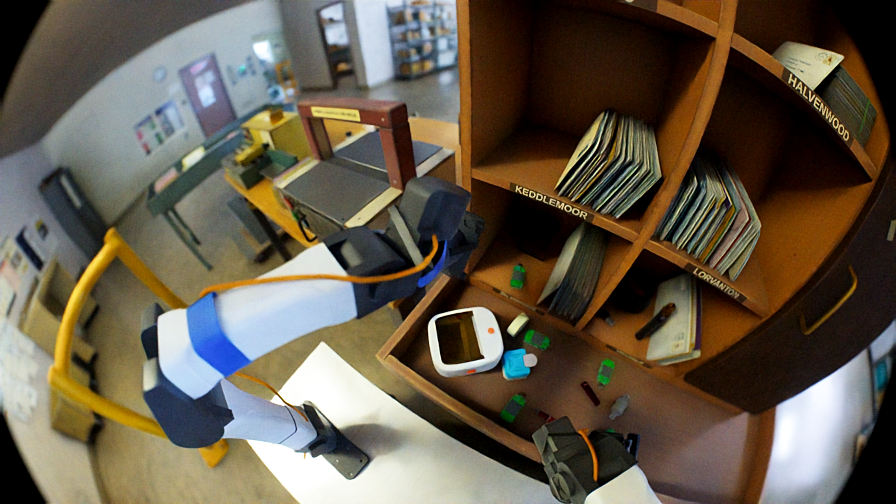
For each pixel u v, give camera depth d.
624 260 0.353
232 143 1.569
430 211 0.258
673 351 0.399
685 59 0.199
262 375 1.237
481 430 0.435
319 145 0.700
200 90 3.778
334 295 0.207
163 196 1.215
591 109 0.448
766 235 0.239
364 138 0.811
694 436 0.336
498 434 0.394
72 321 0.323
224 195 2.608
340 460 0.409
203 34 2.970
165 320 0.137
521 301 0.597
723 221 0.219
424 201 0.248
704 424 0.344
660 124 0.330
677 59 0.240
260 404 0.255
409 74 5.060
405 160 0.551
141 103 2.559
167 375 0.112
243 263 1.822
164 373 0.110
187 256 1.947
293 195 0.628
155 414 0.098
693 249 0.277
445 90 4.268
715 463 0.264
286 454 0.413
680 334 0.409
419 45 4.764
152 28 1.427
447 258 0.324
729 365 0.271
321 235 0.661
